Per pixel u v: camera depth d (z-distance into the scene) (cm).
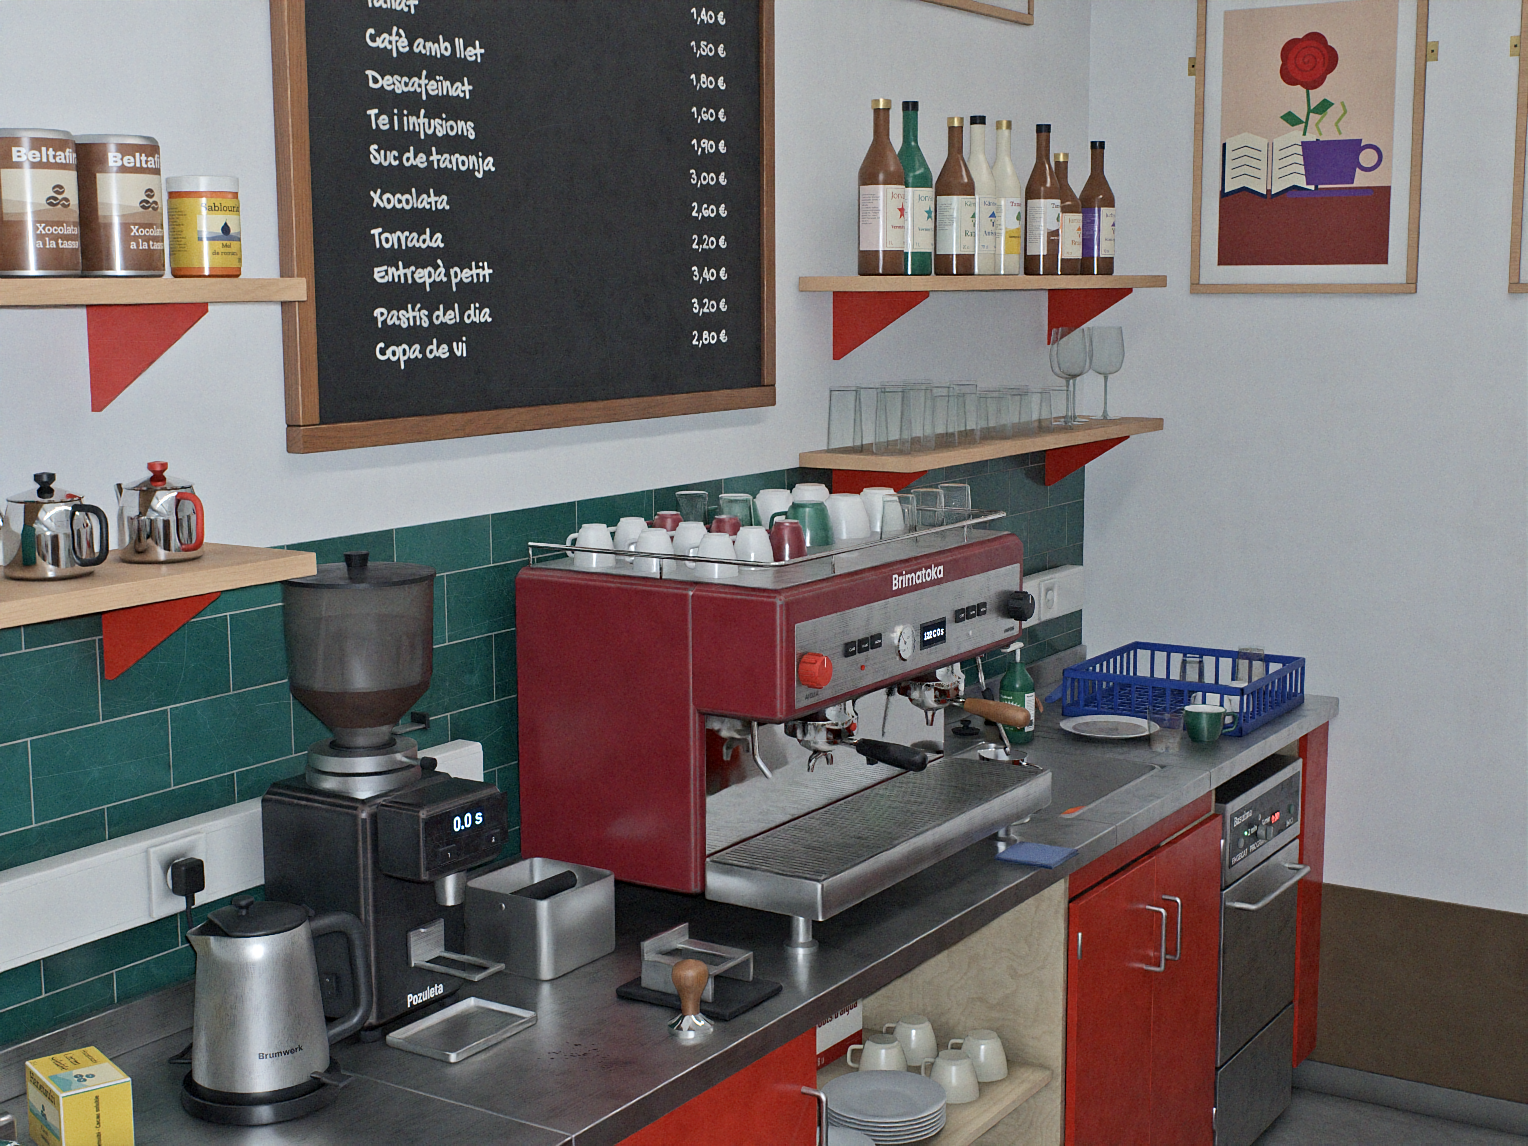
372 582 237.8
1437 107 415.2
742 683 269.8
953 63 400.6
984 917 298.8
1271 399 441.6
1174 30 443.1
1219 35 436.6
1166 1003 371.1
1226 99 437.5
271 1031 220.7
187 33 239.8
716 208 330.8
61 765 231.4
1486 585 421.7
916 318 395.6
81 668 232.7
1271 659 437.0
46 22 223.2
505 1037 244.5
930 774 324.6
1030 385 441.1
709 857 278.6
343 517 267.5
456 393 280.9
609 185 306.4
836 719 283.4
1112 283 415.8
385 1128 219.1
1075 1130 339.2
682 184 322.3
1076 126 451.2
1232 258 441.2
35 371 225.4
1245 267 439.8
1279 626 446.9
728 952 260.3
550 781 290.1
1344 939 446.5
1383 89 419.4
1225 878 393.3
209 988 221.2
